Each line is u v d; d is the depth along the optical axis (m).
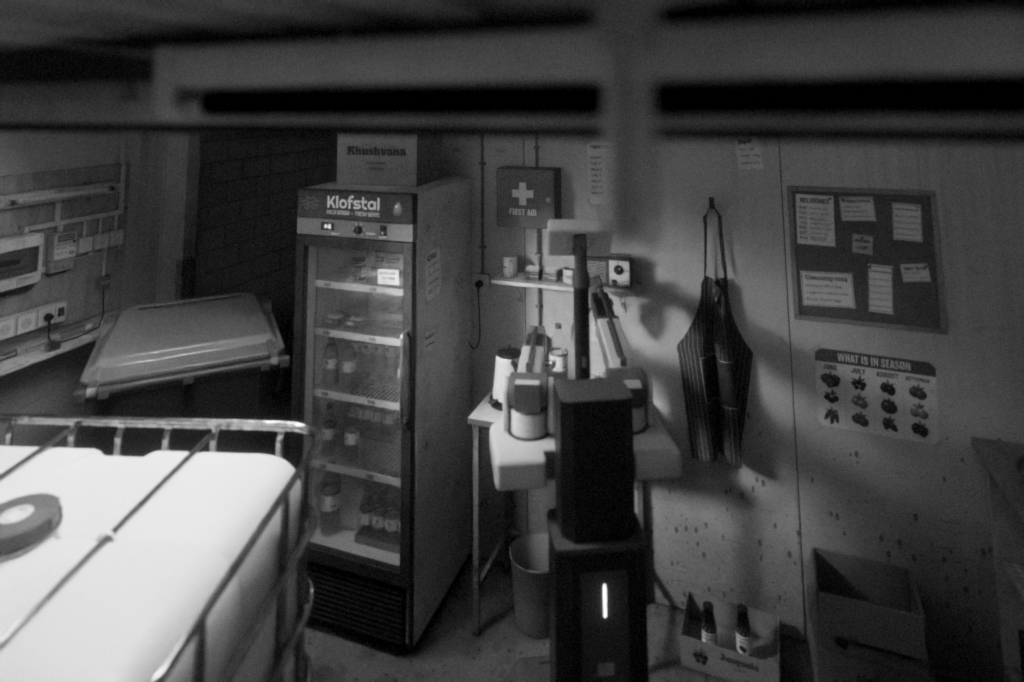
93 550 1.506
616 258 2.911
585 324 2.100
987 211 2.531
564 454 1.891
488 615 2.743
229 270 4.536
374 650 2.576
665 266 2.937
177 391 2.768
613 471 1.879
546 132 0.688
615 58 0.395
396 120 0.748
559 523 1.906
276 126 0.812
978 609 2.410
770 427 2.719
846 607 2.309
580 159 3.128
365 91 0.658
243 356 2.884
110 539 1.559
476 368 3.200
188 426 2.074
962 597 2.430
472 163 3.325
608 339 2.356
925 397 2.537
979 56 0.462
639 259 2.980
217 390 2.833
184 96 0.738
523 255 3.177
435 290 2.844
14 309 3.185
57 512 1.603
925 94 0.480
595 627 1.802
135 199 3.863
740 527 2.718
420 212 2.748
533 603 2.626
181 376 2.692
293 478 1.745
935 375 2.533
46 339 3.263
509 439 2.095
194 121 0.857
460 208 3.137
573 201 3.118
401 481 2.581
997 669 2.372
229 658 1.458
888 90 0.490
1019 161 2.512
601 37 0.399
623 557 1.833
